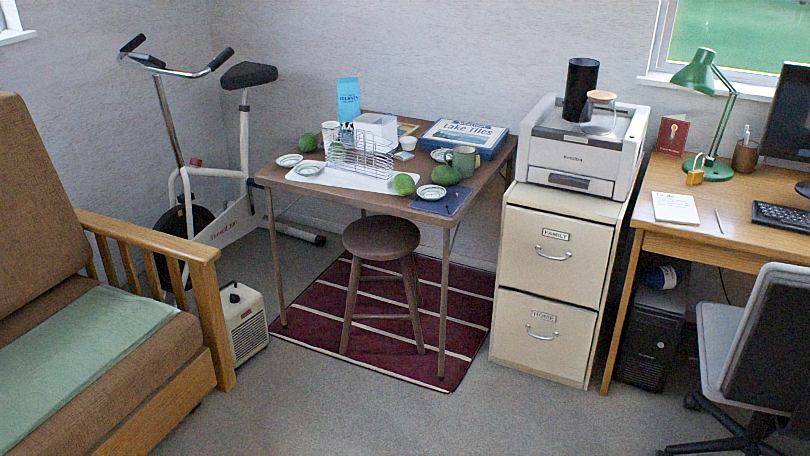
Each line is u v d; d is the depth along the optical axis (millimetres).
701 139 2257
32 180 1946
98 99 2496
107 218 2164
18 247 1907
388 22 2572
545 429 2114
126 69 2590
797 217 1812
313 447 2047
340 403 2216
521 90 2465
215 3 2897
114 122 2595
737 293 2467
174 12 2758
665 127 2203
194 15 2872
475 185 2121
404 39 2577
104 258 2230
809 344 1408
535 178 2070
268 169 2229
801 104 1878
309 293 2766
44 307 2002
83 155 2490
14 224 1896
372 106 2794
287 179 2158
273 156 3183
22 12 2123
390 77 2687
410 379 2310
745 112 2150
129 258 2167
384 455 2021
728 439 1926
